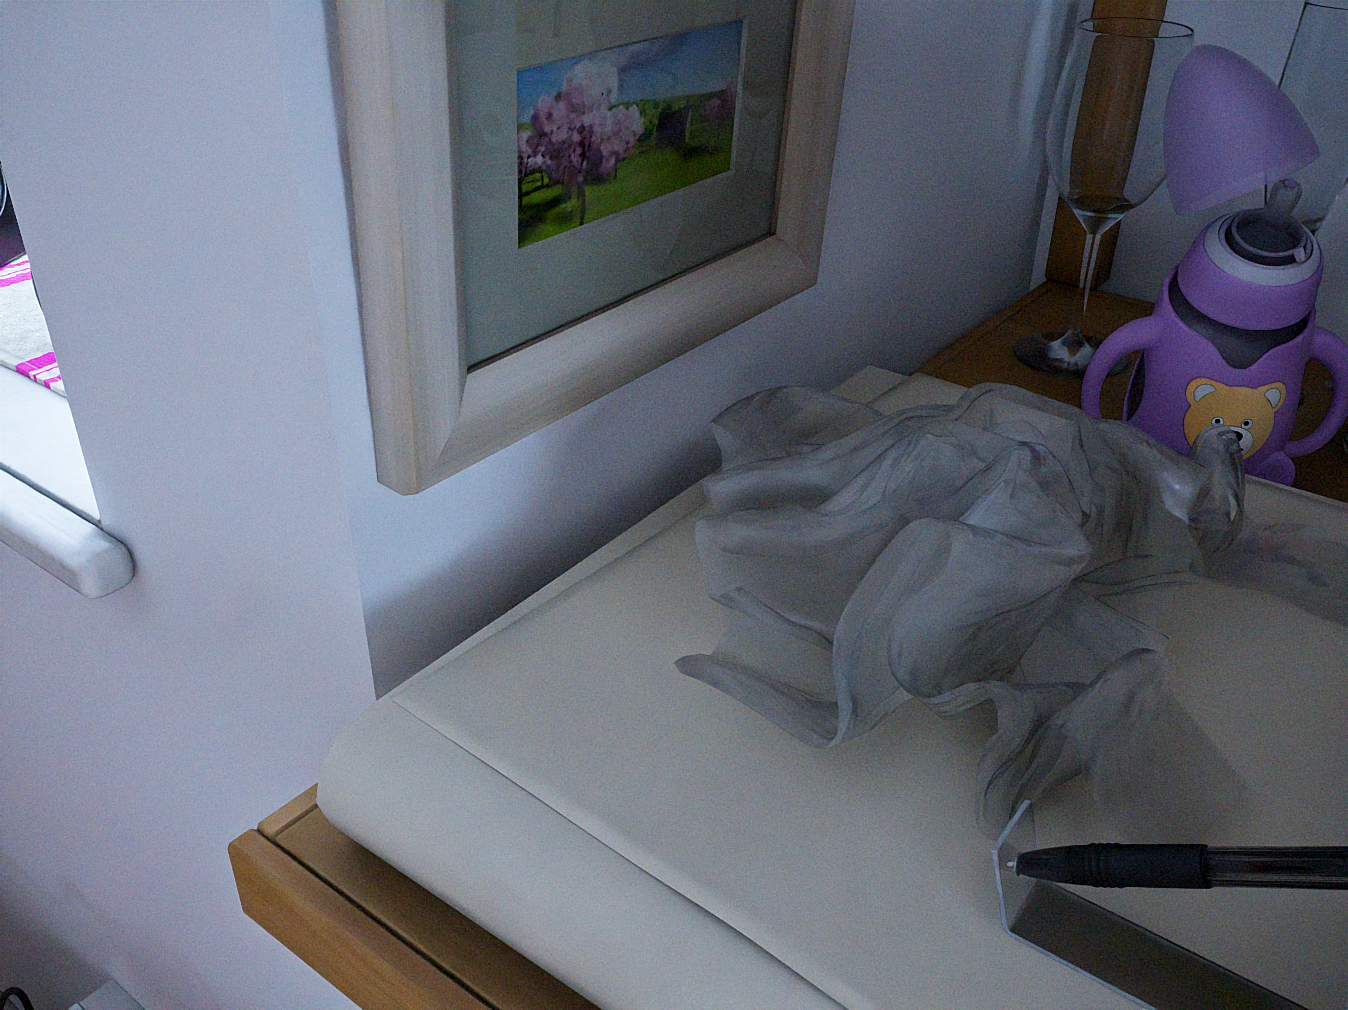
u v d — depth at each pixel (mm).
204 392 478
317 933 405
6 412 690
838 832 363
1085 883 318
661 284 536
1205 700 419
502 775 385
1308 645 446
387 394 428
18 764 866
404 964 383
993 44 753
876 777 383
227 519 510
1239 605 467
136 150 436
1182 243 861
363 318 424
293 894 407
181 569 560
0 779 913
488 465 503
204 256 437
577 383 499
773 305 605
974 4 715
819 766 388
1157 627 453
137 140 433
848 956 327
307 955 419
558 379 489
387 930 395
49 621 701
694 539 502
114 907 864
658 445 600
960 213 796
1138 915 340
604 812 371
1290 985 321
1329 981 322
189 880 736
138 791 727
